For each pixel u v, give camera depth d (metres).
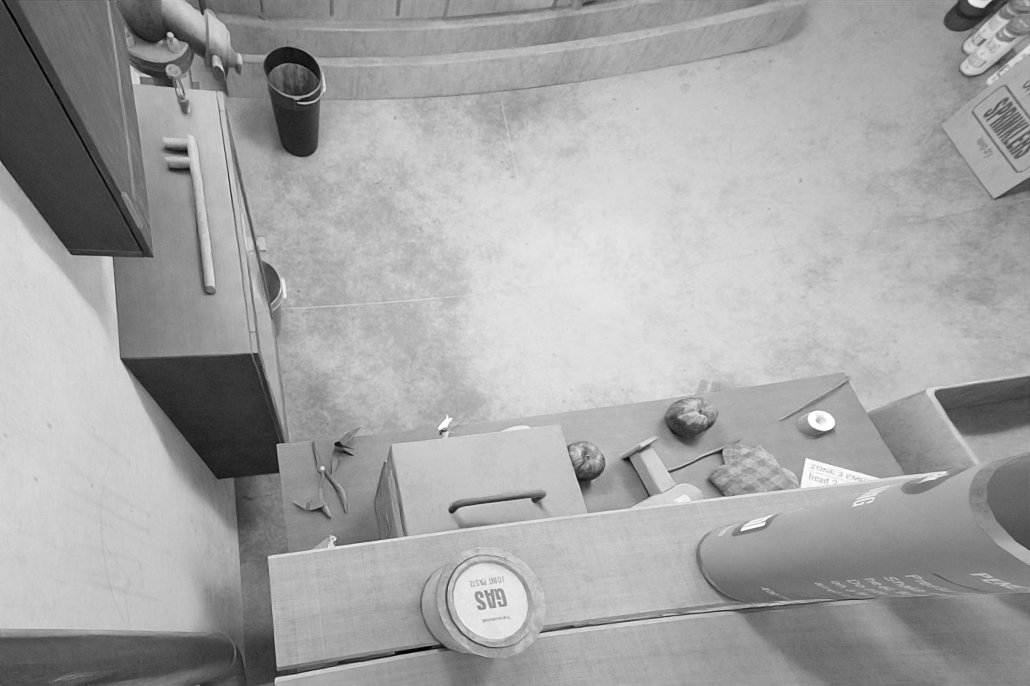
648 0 2.705
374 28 2.531
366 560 0.361
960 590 0.268
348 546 0.364
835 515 0.295
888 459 1.136
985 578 0.253
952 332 2.370
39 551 0.601
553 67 2.644
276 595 0.347
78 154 0.687
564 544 0.379
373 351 2.150
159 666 0.502
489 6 2.799
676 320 2.327
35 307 0.688
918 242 2.517
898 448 1.256
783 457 1.123
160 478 1.046
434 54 2.655
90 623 0.692
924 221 2.559
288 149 2.426
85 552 0.701
